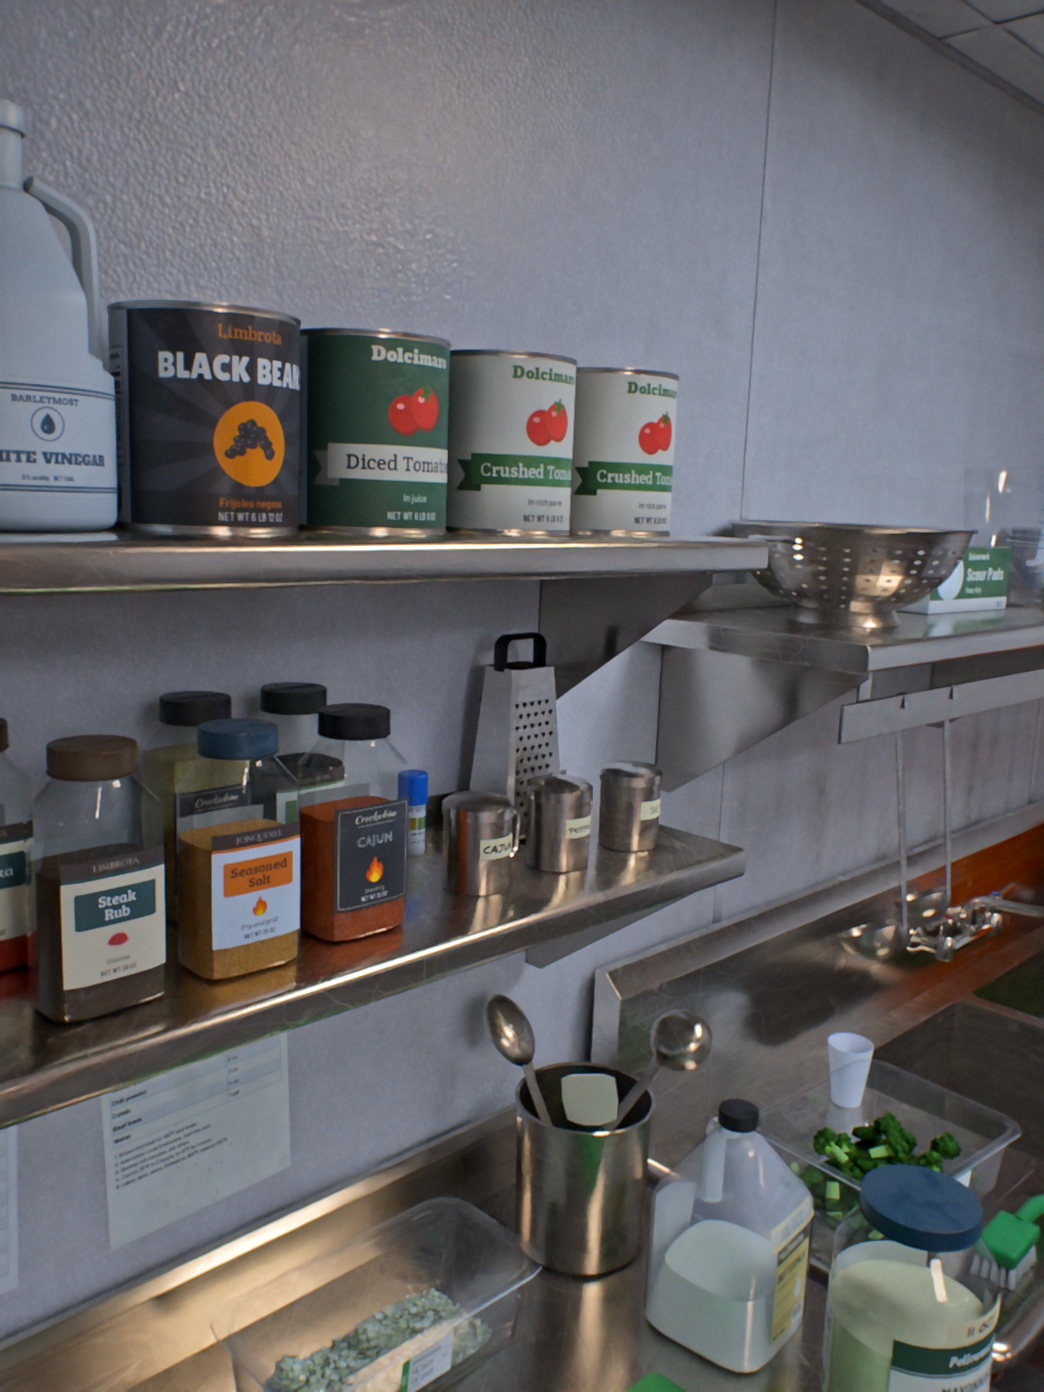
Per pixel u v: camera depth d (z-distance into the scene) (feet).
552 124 4.575
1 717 3.422
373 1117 4.690
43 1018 2.886
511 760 4.461
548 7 4.474
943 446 7.191
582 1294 4.439
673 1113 5.776
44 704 3.505
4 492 2.680
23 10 3.184
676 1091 5.765
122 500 3.124
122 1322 3.847
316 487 3.462
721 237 5.401
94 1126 3.829
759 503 5.923
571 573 3.601
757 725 5.194
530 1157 4.549
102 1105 3.834
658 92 4.966
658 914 5.839
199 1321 4.063
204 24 3.541
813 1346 4.214
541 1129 4.482
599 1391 3.963
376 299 4.121
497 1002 4.814
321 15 3.810
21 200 2.731
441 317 4.334
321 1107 4.493
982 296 7.255
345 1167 4.625
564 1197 4.477
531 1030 4.839
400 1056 4.745
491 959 3.604
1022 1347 4.291
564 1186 4.469
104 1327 3.802
